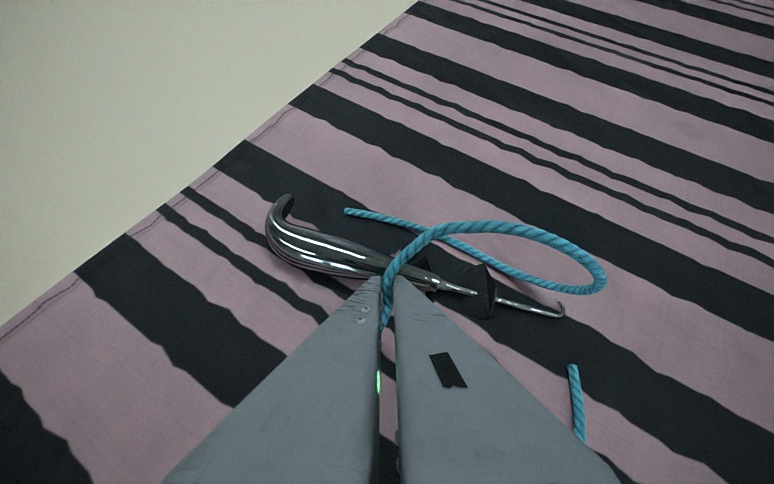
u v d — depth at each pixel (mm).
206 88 273
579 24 340
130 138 241
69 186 217
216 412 151
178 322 172
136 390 155
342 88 276
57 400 152
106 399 153
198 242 197
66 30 312
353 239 200
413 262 184
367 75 286
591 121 262
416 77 287
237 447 56
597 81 290
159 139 241
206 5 343
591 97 278
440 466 51
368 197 218
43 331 168
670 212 217
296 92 273
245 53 300
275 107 263
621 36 330
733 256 201
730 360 169
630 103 275
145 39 308
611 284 186
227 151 237
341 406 65
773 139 257
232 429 60
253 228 203
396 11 346
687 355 170
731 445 150
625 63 306
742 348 173
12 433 145
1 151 232
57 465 140
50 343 165
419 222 208
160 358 163
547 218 212
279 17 334
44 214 205
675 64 307
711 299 186
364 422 62
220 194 216
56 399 153
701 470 145
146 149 236
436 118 260
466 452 53
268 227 177
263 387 72
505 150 243
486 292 178
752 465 146
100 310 174
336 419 61
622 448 148
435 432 58
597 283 129
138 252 193
